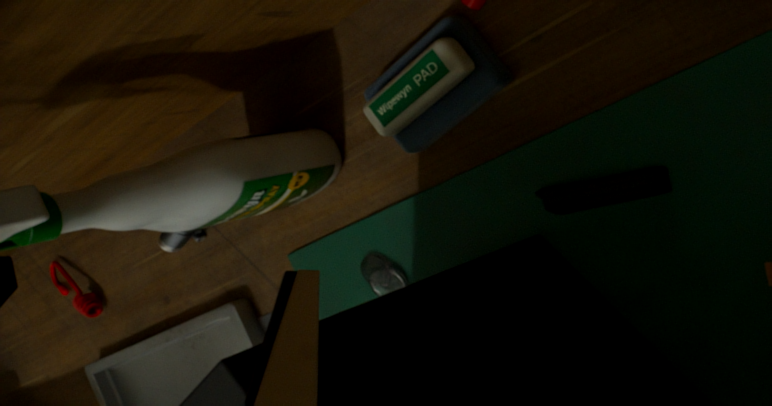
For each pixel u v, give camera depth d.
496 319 0.464
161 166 0.561
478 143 0.578
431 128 0.573
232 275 0.770
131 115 0.666
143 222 0.561
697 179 0.487
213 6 0.516
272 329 0.113
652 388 0.489
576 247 0.543
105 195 0.541
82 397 0.980
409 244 0.628
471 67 0.535
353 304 0.676
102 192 0.541
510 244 0.573
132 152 0.774
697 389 0.512
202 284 0.801
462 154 0.588
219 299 0.789
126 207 0.544
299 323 0.111
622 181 0.504
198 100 0.693
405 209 0.624
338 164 0.651
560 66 0.530
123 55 0.540
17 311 1.037
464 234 0.595
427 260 0.620
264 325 0.751
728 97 0.468
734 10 0.462
